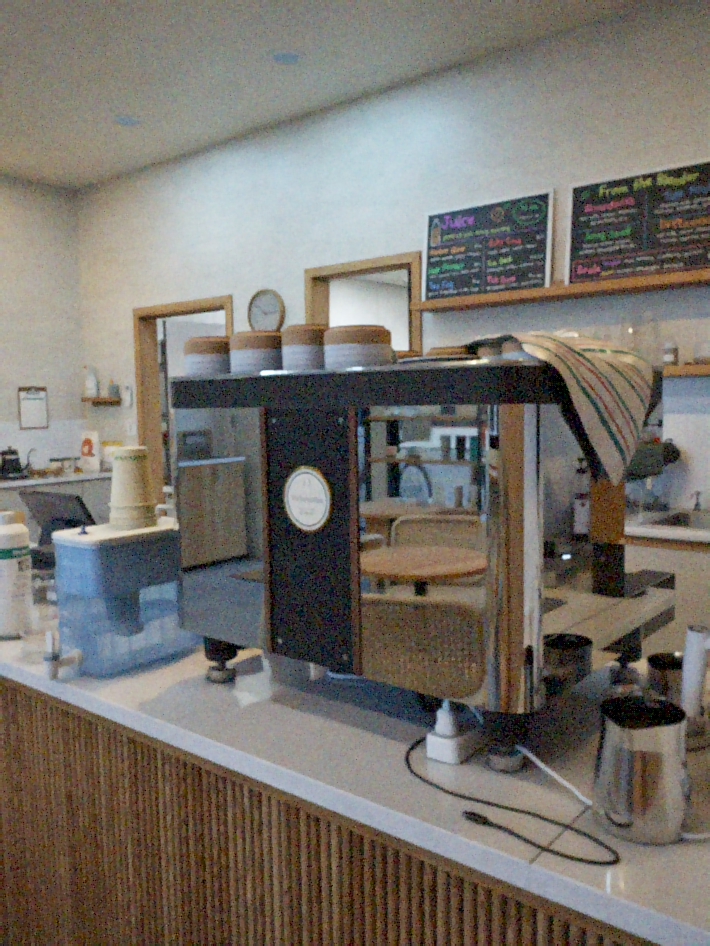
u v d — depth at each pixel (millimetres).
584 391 1052
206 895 1284
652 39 3450
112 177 5955
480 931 944
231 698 1356
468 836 916
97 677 1473
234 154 5125
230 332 5256
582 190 3684
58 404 6244
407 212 4321
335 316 8678
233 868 1228
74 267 6298
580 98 3671
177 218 5528
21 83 4188
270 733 1210
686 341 3461
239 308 5209
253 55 3903
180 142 5185
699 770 1065
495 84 3934
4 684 1652
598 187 3635
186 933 1317
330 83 4266
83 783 1485
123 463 1536
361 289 8994
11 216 5895
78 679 1464
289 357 1243
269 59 3939
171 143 5201
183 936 1327
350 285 8847
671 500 3543
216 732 1218
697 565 2903
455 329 4189
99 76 4118
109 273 6079
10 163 5564
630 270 3537
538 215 3823
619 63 3547
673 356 3332
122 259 5962
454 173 4119
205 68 4044
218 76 4146
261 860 1188
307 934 1134
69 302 6278
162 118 4742
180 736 1235
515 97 3872
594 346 1231
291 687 1403
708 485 3439
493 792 1017
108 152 5362
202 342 1348
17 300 5957
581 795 984
